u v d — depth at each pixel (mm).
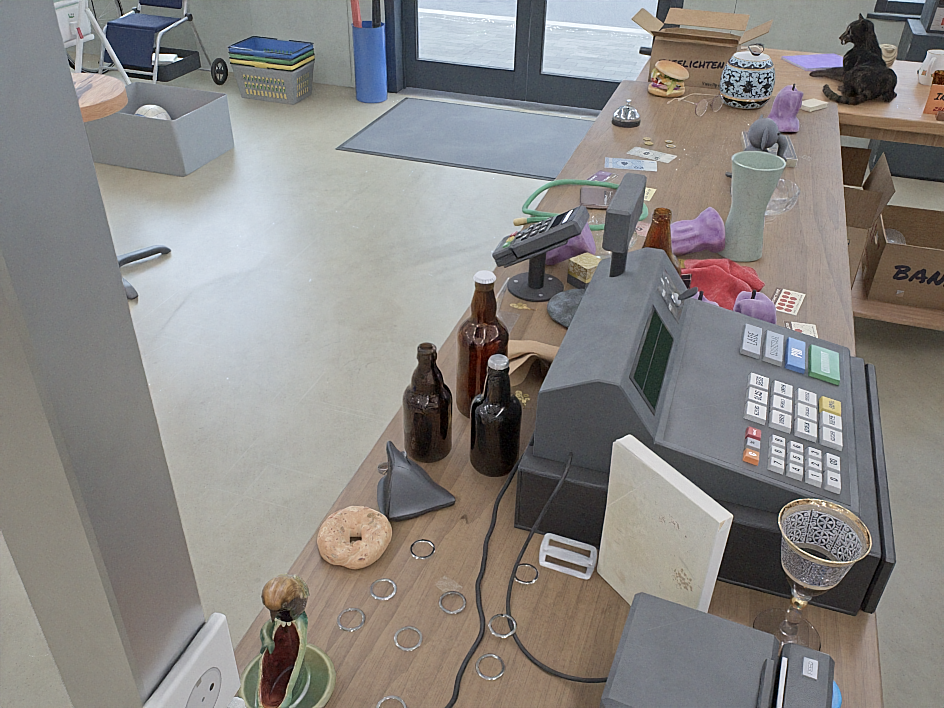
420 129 5072
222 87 5717
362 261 3655
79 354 418
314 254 3701
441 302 3376
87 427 435
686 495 837
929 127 2627
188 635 573
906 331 3260
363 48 5304
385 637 940
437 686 890
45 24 360
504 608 977
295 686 850
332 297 3391
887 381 2977
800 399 1074
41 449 425
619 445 899
